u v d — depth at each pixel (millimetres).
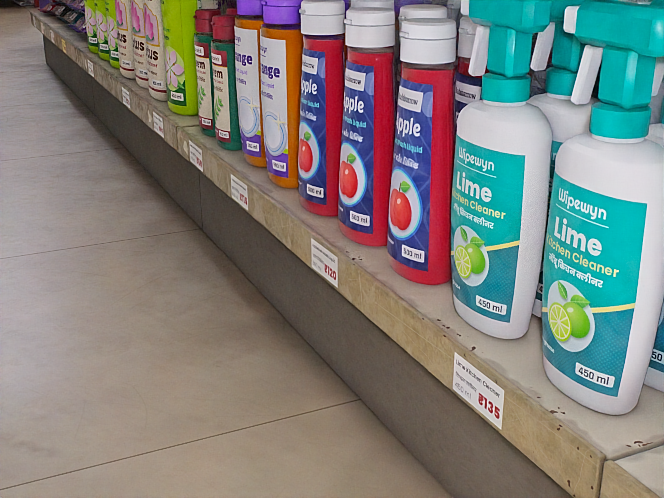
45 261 1291
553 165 639
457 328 677
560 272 555
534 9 568
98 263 1283
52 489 775
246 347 1031
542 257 668
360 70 794
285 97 976
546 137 596
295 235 923
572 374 564
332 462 812
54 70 2859
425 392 772
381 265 801
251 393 931
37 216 1487
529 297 639
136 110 1585
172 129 1354
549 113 632
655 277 510
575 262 539
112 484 782
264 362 996
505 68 600
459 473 738
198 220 1421
